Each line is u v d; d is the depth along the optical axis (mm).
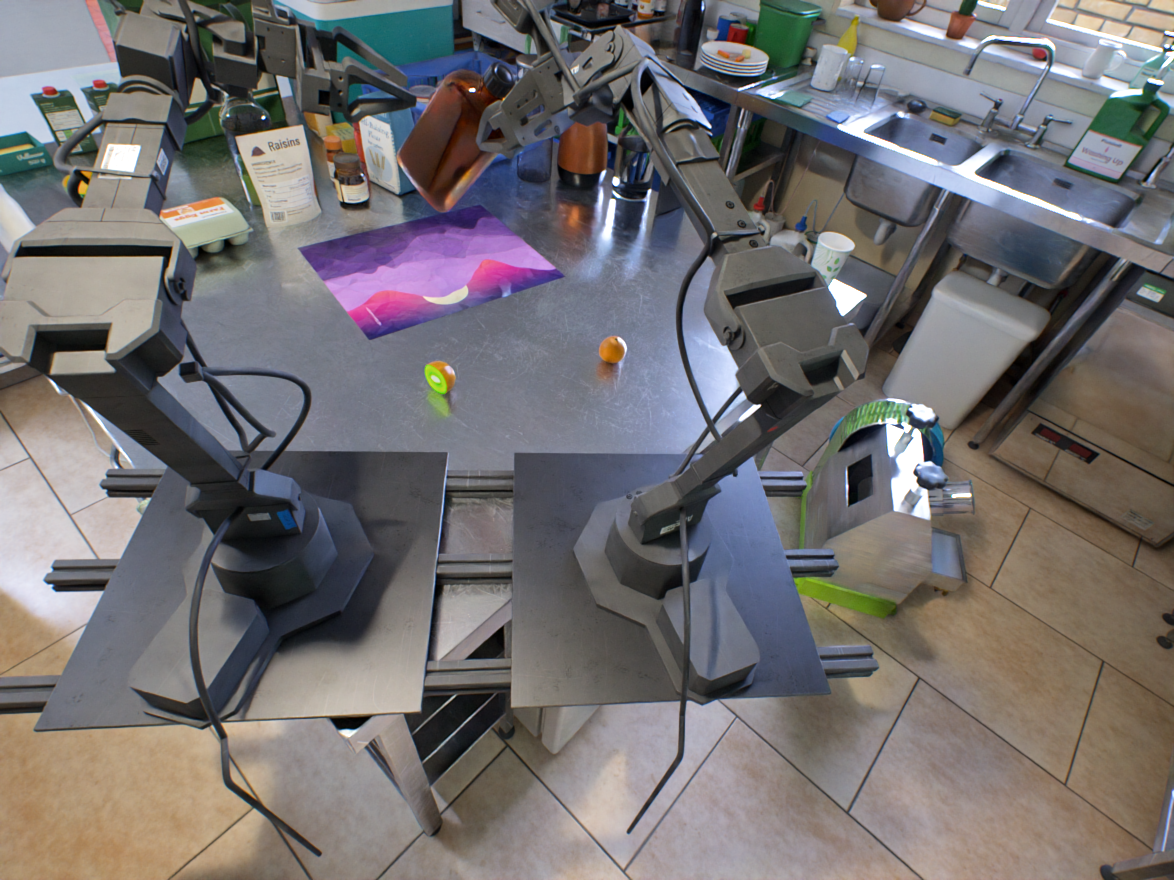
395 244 1351
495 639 1161
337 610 724
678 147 519
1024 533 2164
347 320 1158
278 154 1266
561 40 2720
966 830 1500
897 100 2488
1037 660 1833
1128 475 2063
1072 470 2175
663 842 1416
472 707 1237
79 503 1853
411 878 1322
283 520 681
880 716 1668
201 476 569
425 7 1677
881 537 1640
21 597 1644
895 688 1727
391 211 1445
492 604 799
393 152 1420
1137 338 1849
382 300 1210
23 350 377
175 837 1328
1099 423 2039
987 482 2317
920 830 1489
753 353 451
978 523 2173
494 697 1420
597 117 609
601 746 1542
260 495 622
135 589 725
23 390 2128
